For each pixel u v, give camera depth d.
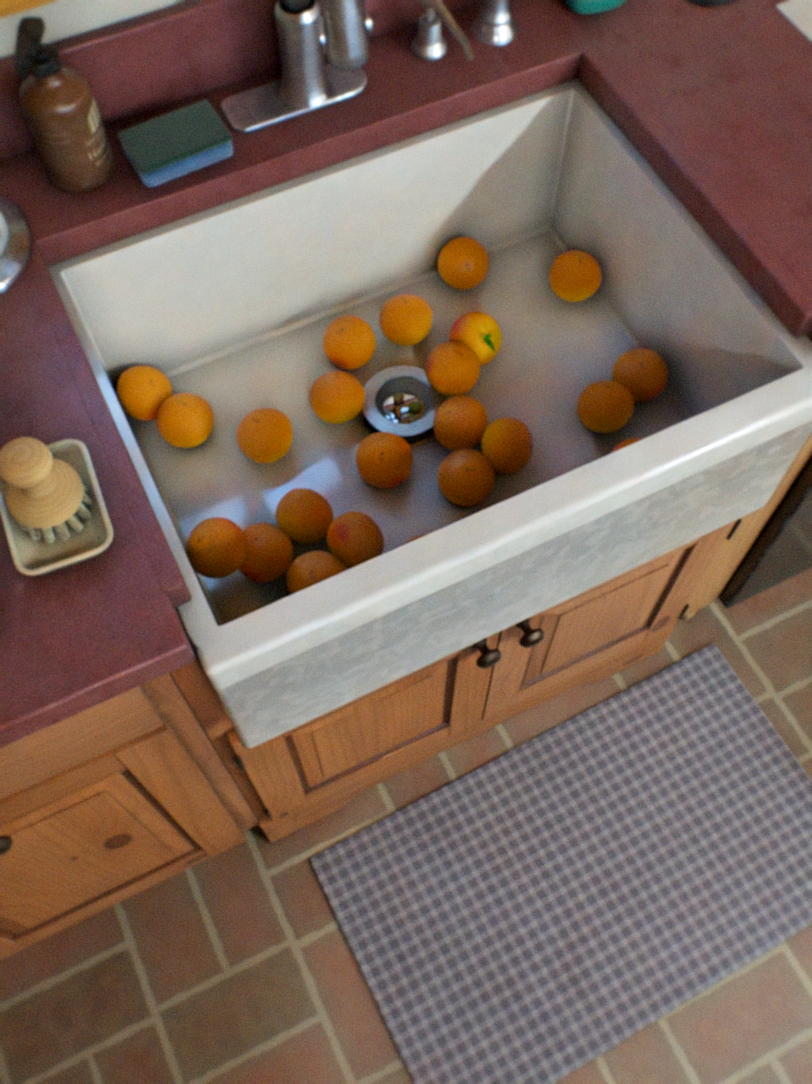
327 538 1.147
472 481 1.167
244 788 1.399
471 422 1.200
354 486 1.227
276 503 1.217
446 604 1.019
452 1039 1.539
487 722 1.670
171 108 1.150
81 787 1.066
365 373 1.303
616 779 1.716
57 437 0.951
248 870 1.657
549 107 1.227
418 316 1.276
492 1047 1.533
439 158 1.213
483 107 1.193
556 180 1.342
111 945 1.606
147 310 1.198
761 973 1.584
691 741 1.746
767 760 1.730
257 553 1.122
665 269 1.194
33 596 0.877
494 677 1.440
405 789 1.716
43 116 1.002
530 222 1.389
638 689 1.788
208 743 1.189
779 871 1.648
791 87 1.162
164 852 1.405
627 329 1.329
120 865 1.361
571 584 1.148
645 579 1.383
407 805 1.704
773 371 1.083
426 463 1.242
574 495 0.966
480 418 1.206
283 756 1.294
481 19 1.187
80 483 0.882
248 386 1.294
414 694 1.333
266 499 1.220
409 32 1.208
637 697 1.781
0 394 0.973
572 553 1.065
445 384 1.227
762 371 1.101
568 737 1.749
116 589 0.880
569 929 1.609
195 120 1.100
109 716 0.951
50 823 1.111
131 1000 1.570
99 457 0.941
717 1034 1.546
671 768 1.724
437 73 1.175
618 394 1.216
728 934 1.605
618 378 1.249
